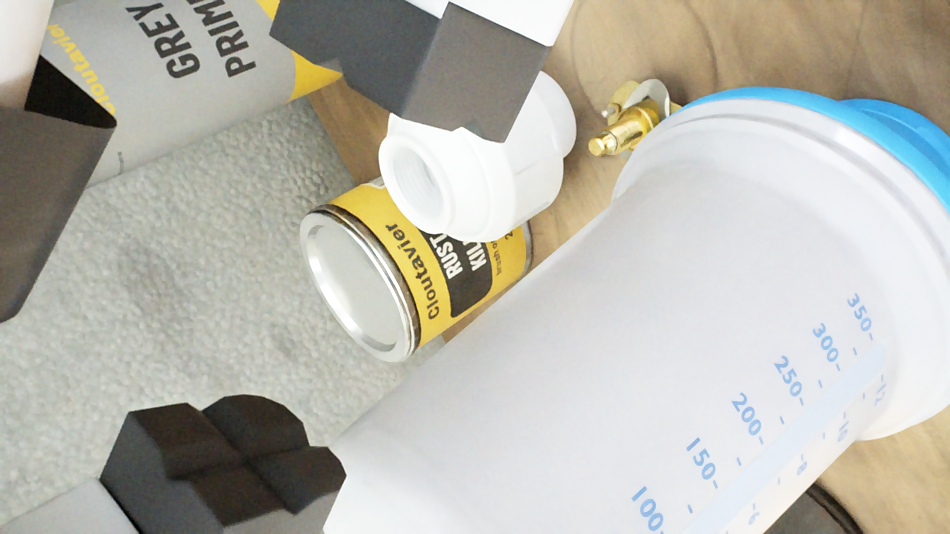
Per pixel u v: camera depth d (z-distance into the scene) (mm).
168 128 325
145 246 428
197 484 77
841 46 227
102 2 316
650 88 270
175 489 78
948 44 207
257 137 465
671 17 262
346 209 347
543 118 290
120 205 424
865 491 304
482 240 310
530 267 393
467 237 312
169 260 433
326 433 465
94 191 419
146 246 428
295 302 464
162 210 434
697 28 257
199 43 322
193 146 446
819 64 234
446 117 66
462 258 353
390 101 63
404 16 62
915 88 218
